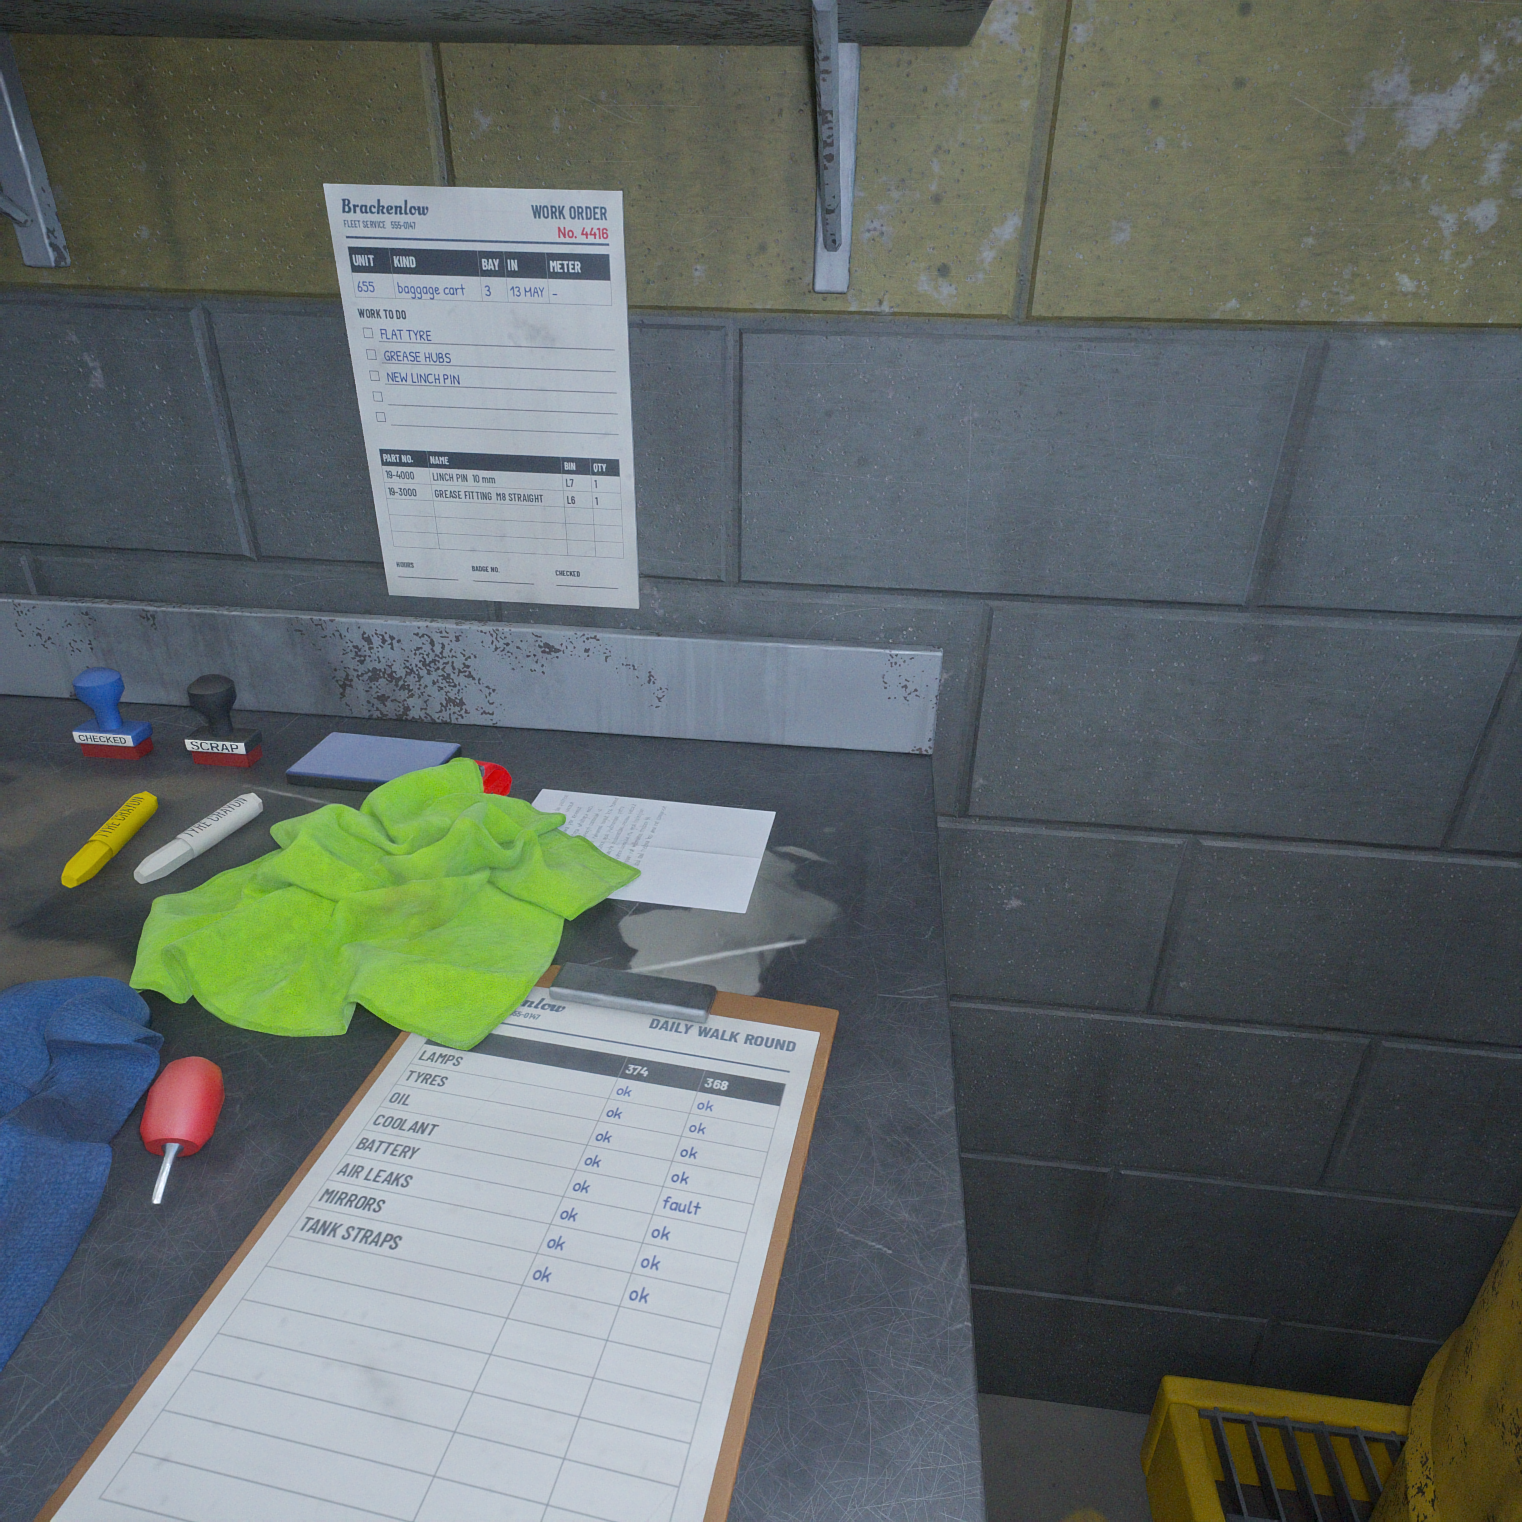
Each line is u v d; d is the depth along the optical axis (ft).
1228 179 2.260
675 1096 1.723
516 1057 1.796
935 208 2.343
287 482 2.801
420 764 2.660
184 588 2.981
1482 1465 2.305
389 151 2.414
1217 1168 3.544
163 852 2.269
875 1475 1.240
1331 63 2.153
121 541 2.931
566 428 2.633
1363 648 2.686
